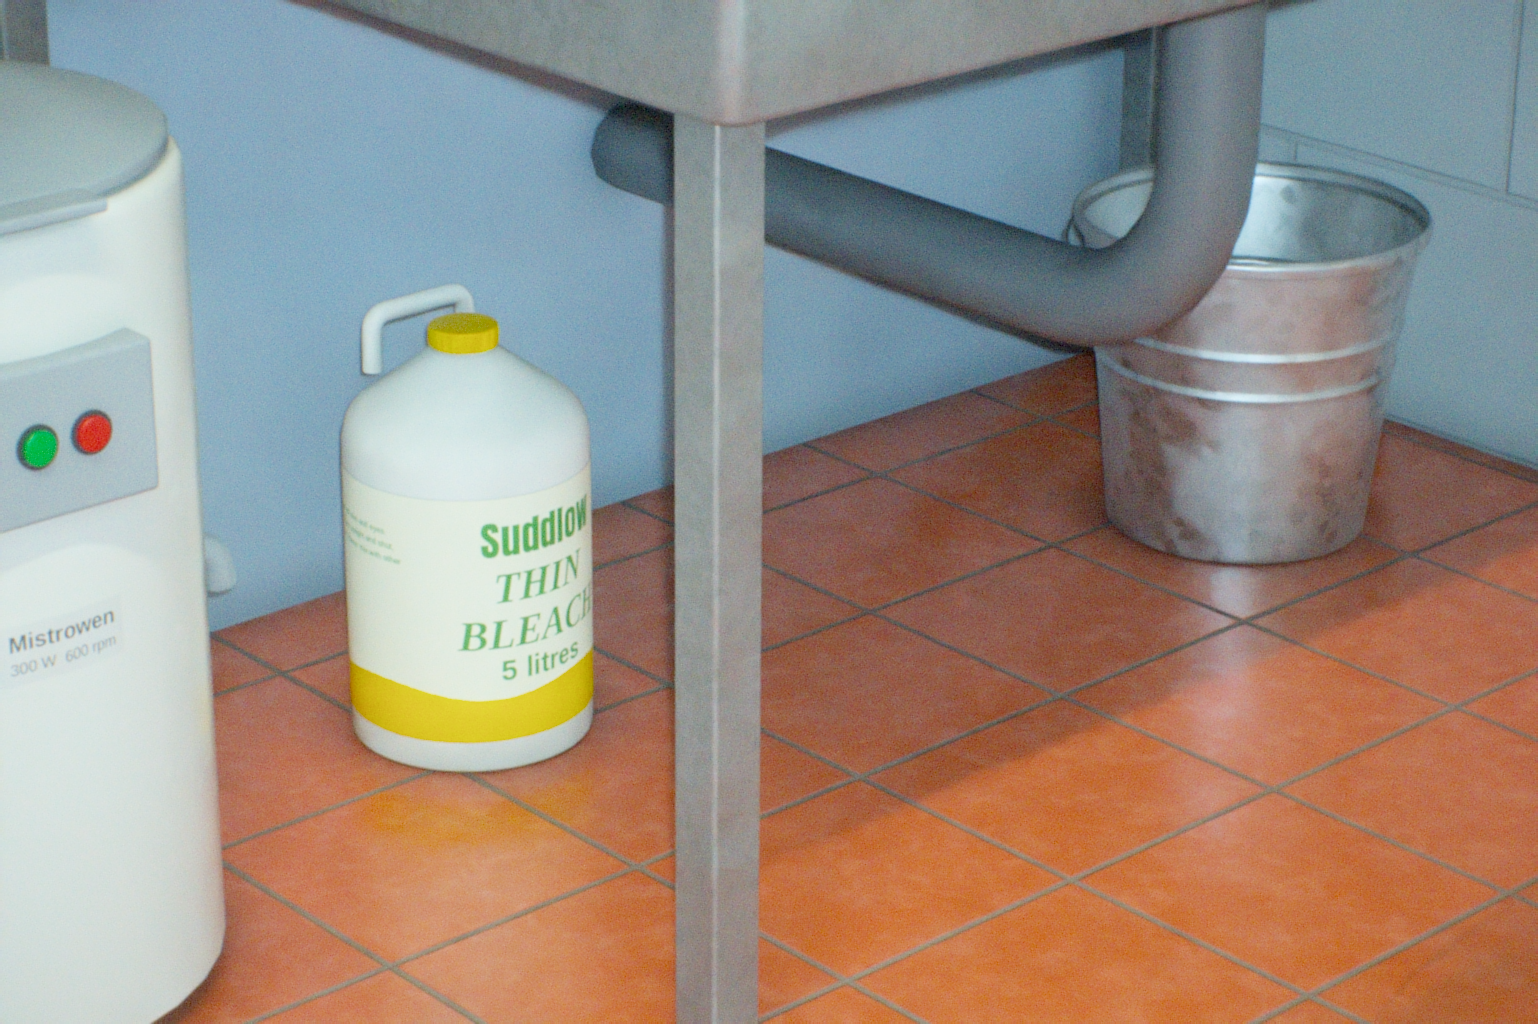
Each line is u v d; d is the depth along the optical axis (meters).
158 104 2.551
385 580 2.466
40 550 1.991
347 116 2.666
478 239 2.785
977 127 3.127
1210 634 2.731
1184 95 2.355
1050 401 3.190
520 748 2.506
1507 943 2.293
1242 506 2.829
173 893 2.143
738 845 2.026
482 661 2.472
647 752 2.536
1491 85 2.984
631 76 1.866
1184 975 2.252
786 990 2.231
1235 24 2.331
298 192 2.656
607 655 2.686
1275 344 2.762
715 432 1.922
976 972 2.254
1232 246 2.411
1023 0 1.940
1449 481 3.023
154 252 2.014
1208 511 2.837
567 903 2.332
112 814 2.080
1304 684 2.650
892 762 2.525
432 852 2.395
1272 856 2.400
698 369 1.918
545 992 2.226
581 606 2.514
